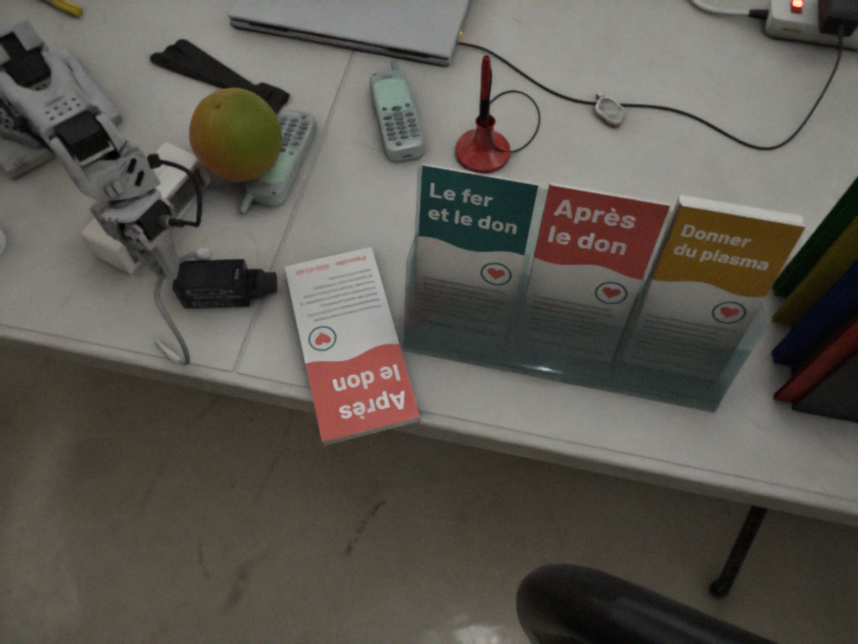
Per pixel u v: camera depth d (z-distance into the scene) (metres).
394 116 0.919
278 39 1.014
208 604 1.367
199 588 1.380
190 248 0.853
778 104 0.964
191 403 1.553
